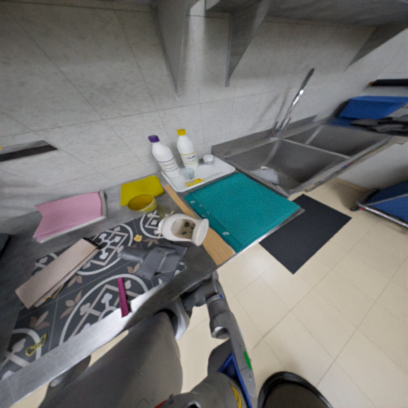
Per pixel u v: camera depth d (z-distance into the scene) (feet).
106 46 0.833
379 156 3.804
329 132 3.010
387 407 1.740
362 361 2.021
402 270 2.852
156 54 0.972
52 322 0.772
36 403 1.948
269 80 1.656
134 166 1.736
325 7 1.035
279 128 2.461
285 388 1.811
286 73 1.695
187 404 0.302
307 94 2.288
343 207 4.215
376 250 3.190
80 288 0.893
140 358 0.486
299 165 2.595
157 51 0.962
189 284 0.873
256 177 1.707
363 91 3.315
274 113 2.275
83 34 0.759
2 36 0.655
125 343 0.592
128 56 0.913
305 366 2.024
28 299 0.820
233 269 3.100
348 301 2.542
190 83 1.244
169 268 0.843
